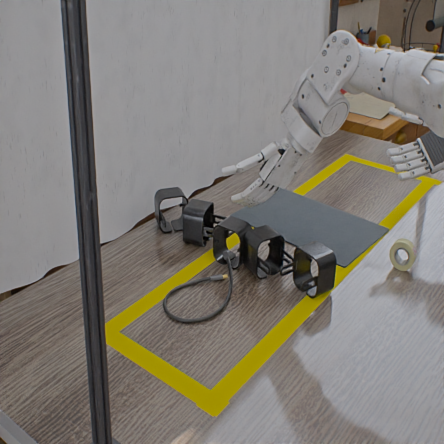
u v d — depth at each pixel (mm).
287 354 992
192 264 1241
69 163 1174
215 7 1464
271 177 1176
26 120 1073
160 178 1442
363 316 1092
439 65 975
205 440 825
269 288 1167
